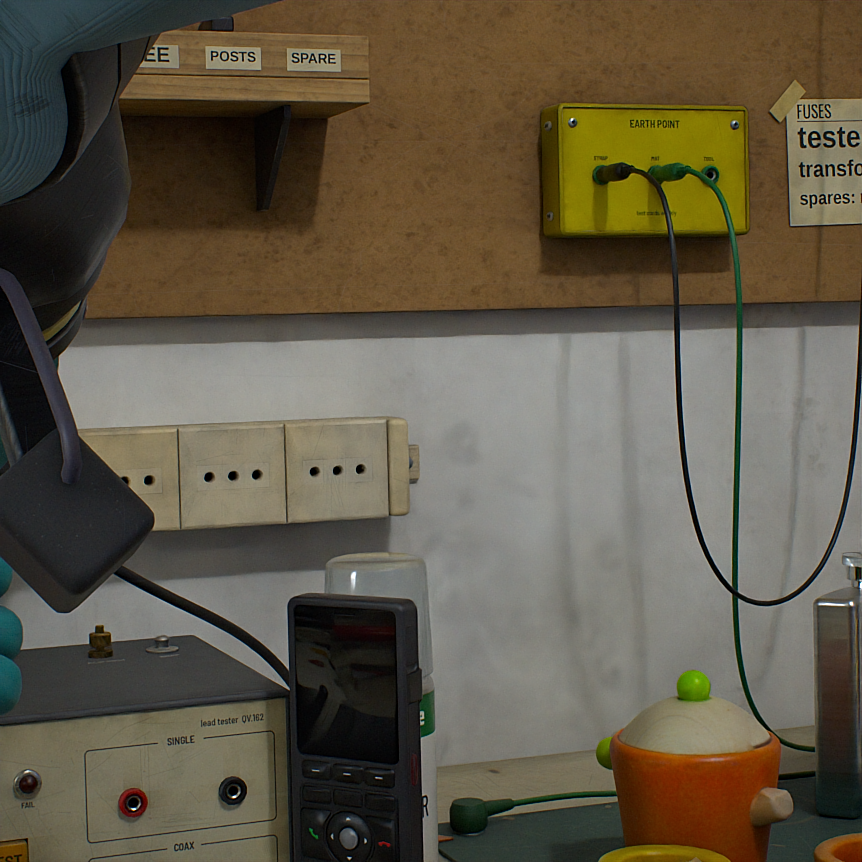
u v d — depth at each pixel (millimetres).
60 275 397
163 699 736
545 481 1098
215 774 742
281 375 1041
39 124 340
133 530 342
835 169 1134
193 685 763
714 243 1109
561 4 1071
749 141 1115
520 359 1089
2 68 329
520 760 1088
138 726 730
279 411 1041
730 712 808
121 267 990
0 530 340
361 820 718
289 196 1020
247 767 747
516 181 1065
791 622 1157
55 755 718
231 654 1037
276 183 1017
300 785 732
